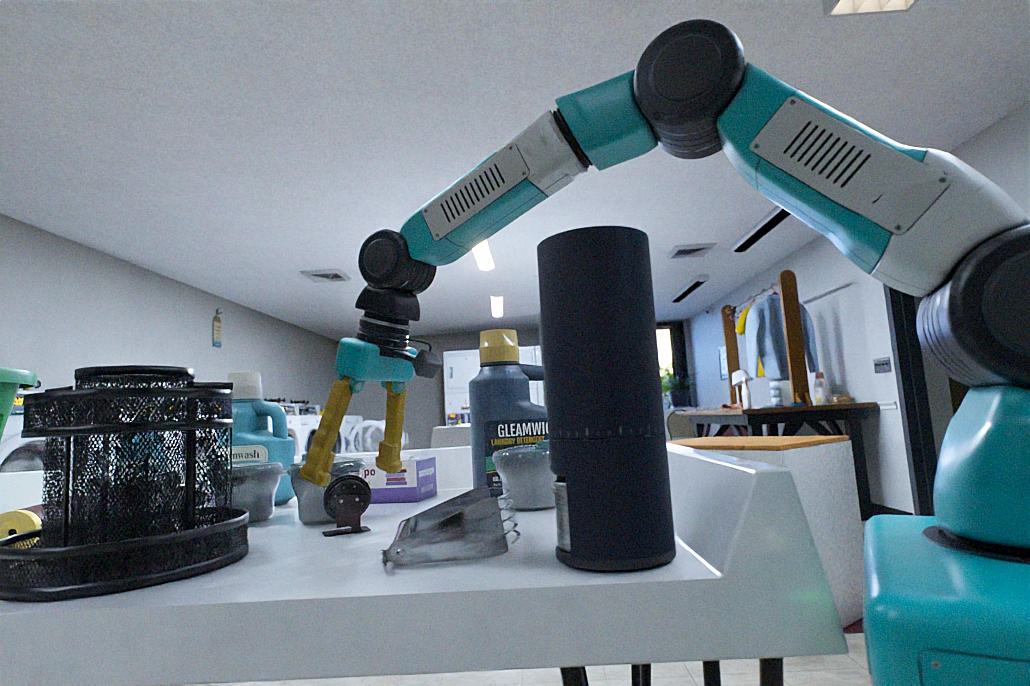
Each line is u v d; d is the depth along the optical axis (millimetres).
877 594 340
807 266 5397
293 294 6229
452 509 664
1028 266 394
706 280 6408
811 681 1927
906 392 4088
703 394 8987
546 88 2592
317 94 2535
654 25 2210
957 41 2422
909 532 476
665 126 537
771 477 465
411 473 970
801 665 2048
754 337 4857
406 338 679
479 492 665
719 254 5607
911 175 441
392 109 2691
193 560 563
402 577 497
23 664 449
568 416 497
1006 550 394
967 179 425
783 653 430
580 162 603
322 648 443
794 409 4402
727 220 4590
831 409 4446
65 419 520
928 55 2510
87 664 447
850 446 2596
